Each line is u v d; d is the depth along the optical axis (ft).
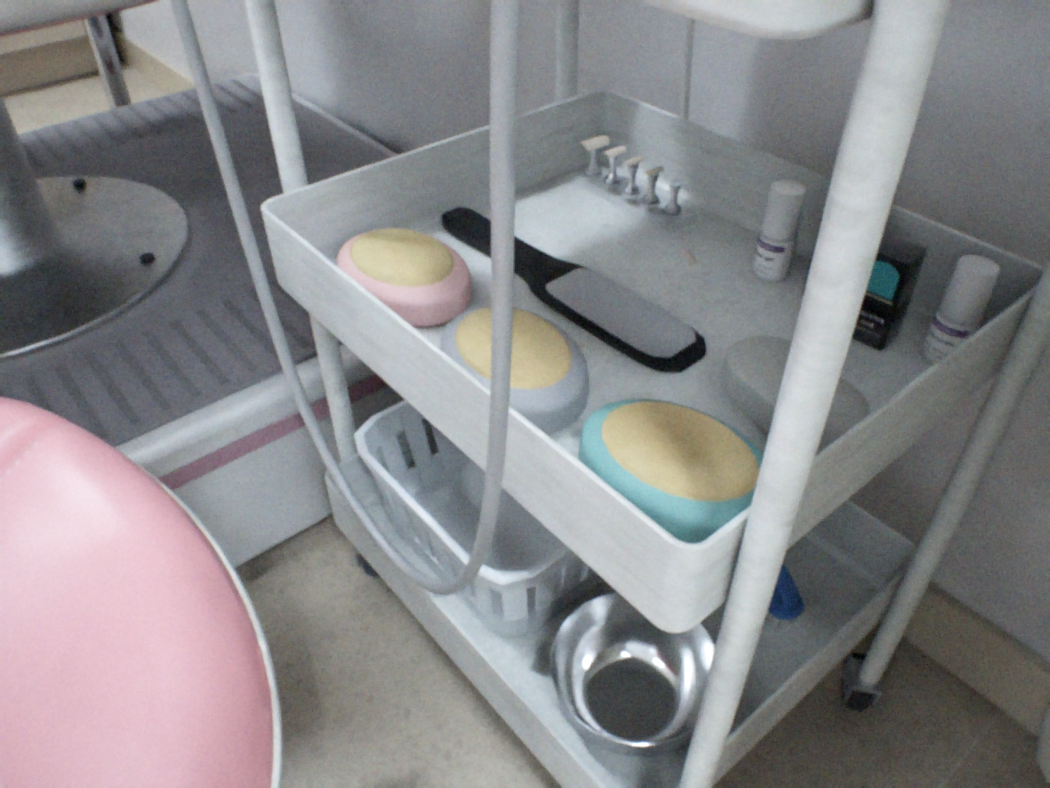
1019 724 2.400
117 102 4.766
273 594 2.771
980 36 1.740
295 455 2.647
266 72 1.683
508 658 2.108
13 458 1.255
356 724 2.421
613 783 1.864
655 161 2.262
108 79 4.678
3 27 1.841
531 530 2.411
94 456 1.260
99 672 1.097
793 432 0.948
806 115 2.149
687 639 2.025
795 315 1.803
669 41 2.393
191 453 2.379
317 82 4.262
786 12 0.647
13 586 1.133
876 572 2.268
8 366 2.554
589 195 2.230
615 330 1.708
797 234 1.998
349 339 1.692
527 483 1.336
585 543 1.268
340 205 1.929
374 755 2.350
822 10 0.652
